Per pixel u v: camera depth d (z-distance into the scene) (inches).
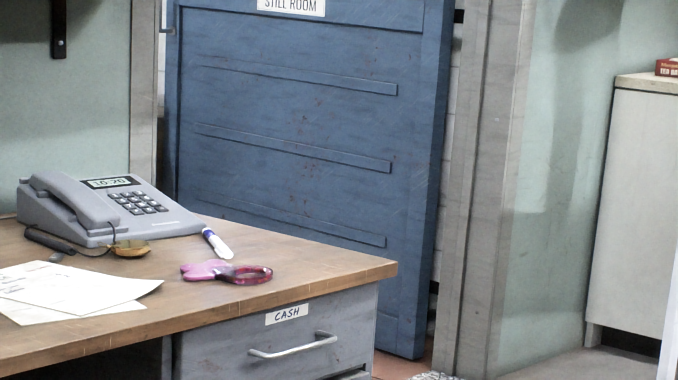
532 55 115.30
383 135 125.91
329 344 69.79
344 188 130.87
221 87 140.95
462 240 120.65
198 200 147.16
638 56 128.74
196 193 146.80
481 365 122.56
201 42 141.87
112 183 78.08
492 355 123.04
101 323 58.32
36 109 78.54
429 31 119.01
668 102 123.11
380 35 123.84
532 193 121.09
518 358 126.87
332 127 130.47
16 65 76.72
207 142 144.24
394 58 123.16
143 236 72.90
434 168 122.55
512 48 113.47
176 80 145.23
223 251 70.13
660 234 126.40
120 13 81.27
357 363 72.02
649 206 126.55
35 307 60.01
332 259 70.92
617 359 131.77
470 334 122.65
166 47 145.37
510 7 112.78
